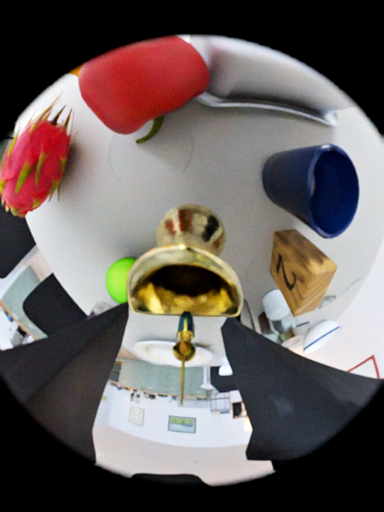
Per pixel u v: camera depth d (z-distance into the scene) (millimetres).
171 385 2451
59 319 457
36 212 112
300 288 94
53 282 457
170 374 2707
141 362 3060
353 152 52
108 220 132
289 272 112
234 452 708
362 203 89
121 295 120
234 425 1575
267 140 82
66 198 111
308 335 264
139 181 110
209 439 1318
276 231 132
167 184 113
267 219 128
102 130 74
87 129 68
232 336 55
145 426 1653
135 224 135
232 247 149
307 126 60
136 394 2354
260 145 86
